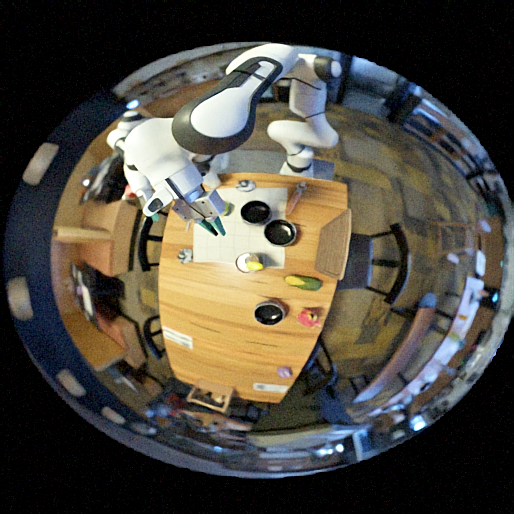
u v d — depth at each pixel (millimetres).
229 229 603
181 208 261
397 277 555
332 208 544
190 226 629
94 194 834
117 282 1654
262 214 565
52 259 731
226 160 710
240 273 603
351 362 1226
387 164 1079
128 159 216
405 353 718
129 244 1435
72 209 1003
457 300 890
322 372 672
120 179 1175
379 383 746
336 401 669
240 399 1438
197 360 661
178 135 89
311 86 101
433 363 388
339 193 535
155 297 1531
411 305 1110
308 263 566
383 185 1123
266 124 1267
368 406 1108
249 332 607
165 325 677
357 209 1195
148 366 1721
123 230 1288
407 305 1122
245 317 607
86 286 870
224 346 629
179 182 183
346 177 1189
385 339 1163
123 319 1502
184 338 657
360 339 1216
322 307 562
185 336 655
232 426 713
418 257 1090
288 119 1219
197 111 65
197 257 626
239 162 709
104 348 951
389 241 1155
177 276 646
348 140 1133
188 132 86
